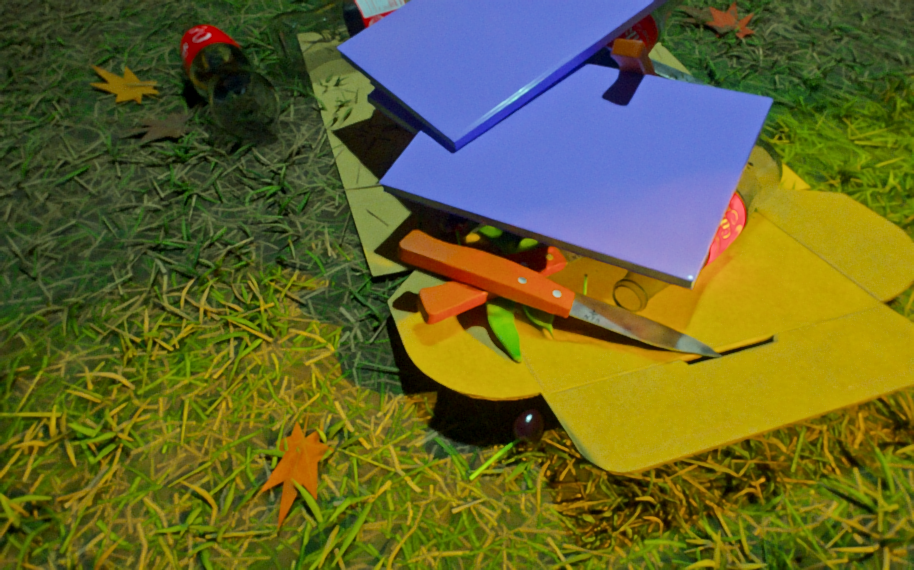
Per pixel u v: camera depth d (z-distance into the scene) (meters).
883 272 0.464
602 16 0.501
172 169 0.539
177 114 0.591
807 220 0.522
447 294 0.407
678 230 0.388
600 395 0.377
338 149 0.576
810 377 0.383
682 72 0.694
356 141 0.585
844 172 0.587
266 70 0.655
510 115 0.476
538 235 0.410
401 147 0.584
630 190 0.413
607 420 0.359
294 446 0.385
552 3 0.522
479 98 0.476
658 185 0.411
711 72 0.703
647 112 0.453
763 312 0.438
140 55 0.661
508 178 0.438
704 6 0.807
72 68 0.638
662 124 0.443
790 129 0.639
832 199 0.534
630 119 0.451
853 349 0.404
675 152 0.426
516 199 0.425
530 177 0.435
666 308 0.442
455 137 0.458
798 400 0.367
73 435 0.383
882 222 0.501
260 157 0.558
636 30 0.515
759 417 0.357
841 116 0.655
